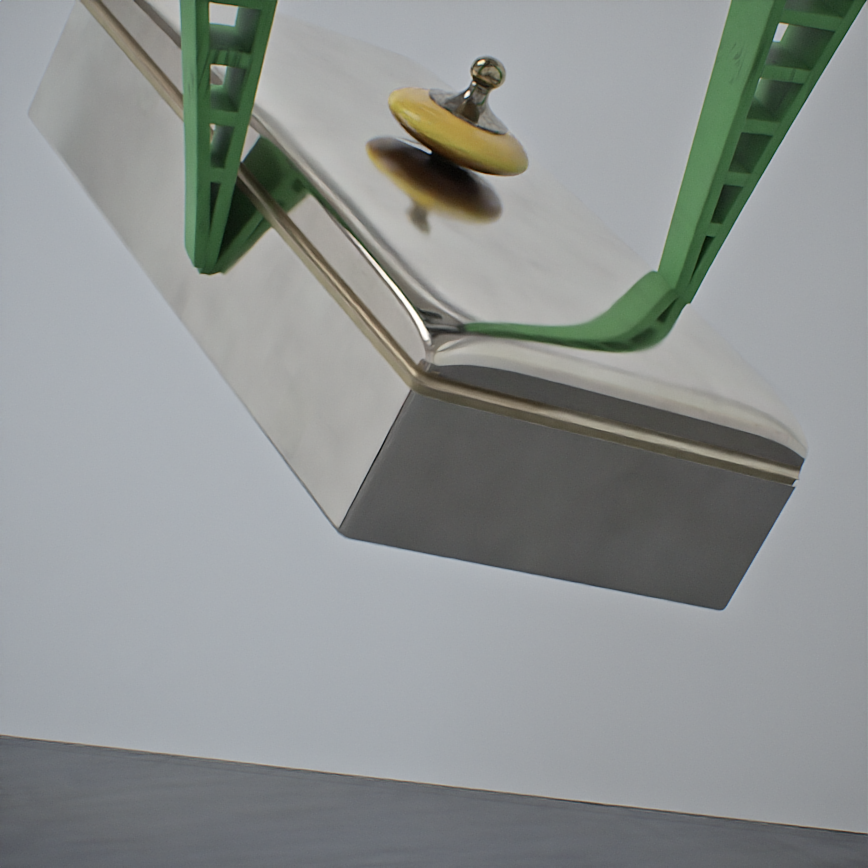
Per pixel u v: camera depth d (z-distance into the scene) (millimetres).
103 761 756
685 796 724
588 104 718
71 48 503
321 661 752
